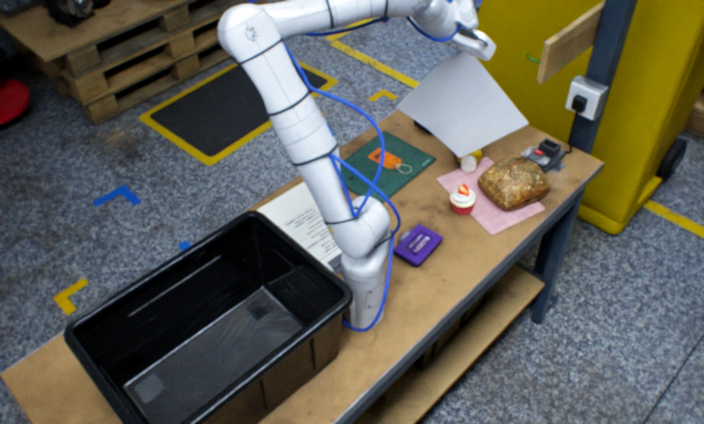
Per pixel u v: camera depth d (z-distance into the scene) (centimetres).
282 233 131.7
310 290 131.3
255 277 146.0
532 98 251.4
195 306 136.3
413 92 147.8
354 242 118.5
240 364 134.3
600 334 226.6
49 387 132.2
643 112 220.6
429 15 119.9
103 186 289.1
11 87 331.4
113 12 312.7
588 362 218.7
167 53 336.5
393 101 330.2
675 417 203.8
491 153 181.9
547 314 233.2
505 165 165.8
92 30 300.5
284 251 132.4
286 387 125.0
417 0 111.6
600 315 232.3
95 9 315.2
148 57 342.9
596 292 239.8
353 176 175.9
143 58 341.0
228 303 143.4
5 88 330.9
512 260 167.7
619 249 254.6
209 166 297.1
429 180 174.5
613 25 157.1
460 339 200.0
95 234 267.8
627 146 232.1
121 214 275.9
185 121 321.7
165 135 314.3
